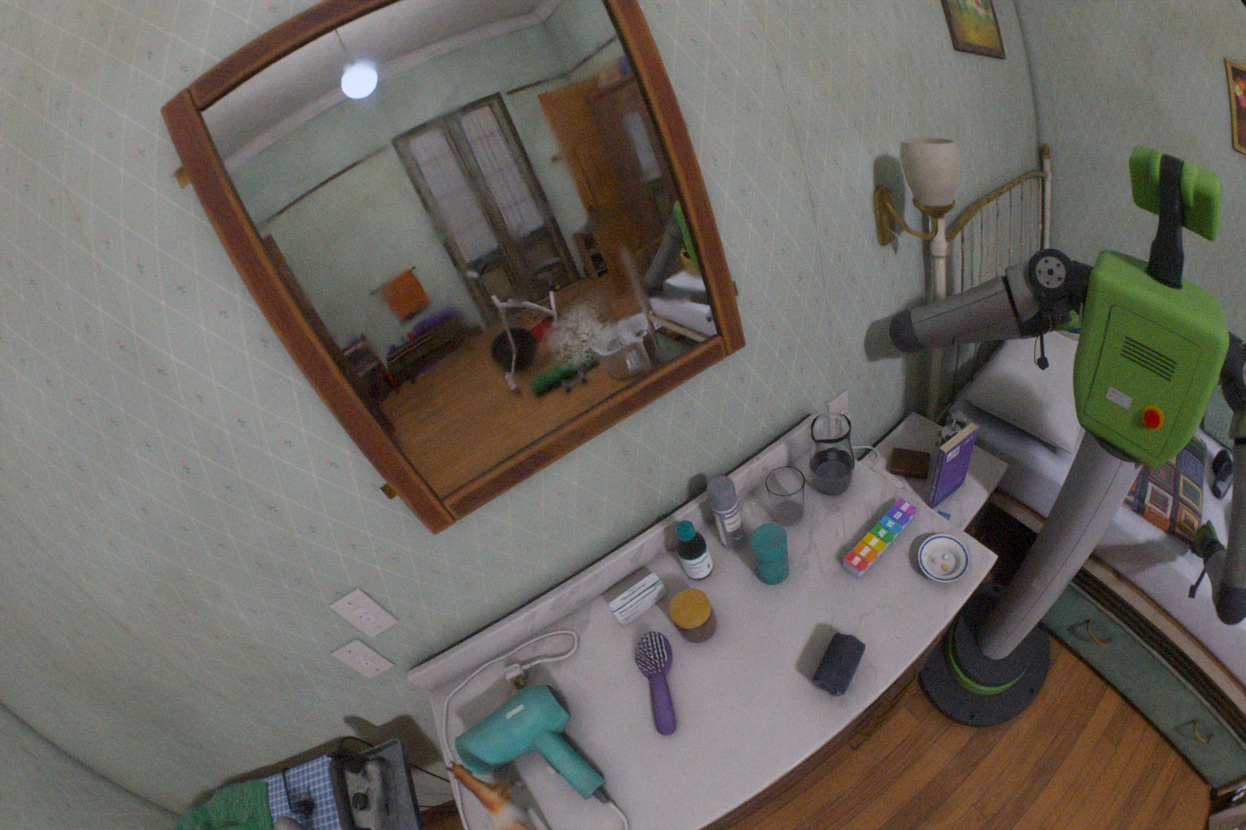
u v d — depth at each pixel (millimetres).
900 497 742
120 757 495
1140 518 548
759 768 495
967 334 740
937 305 703
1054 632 871
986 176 917
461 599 760
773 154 619
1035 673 834
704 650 681
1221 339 153
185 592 500
